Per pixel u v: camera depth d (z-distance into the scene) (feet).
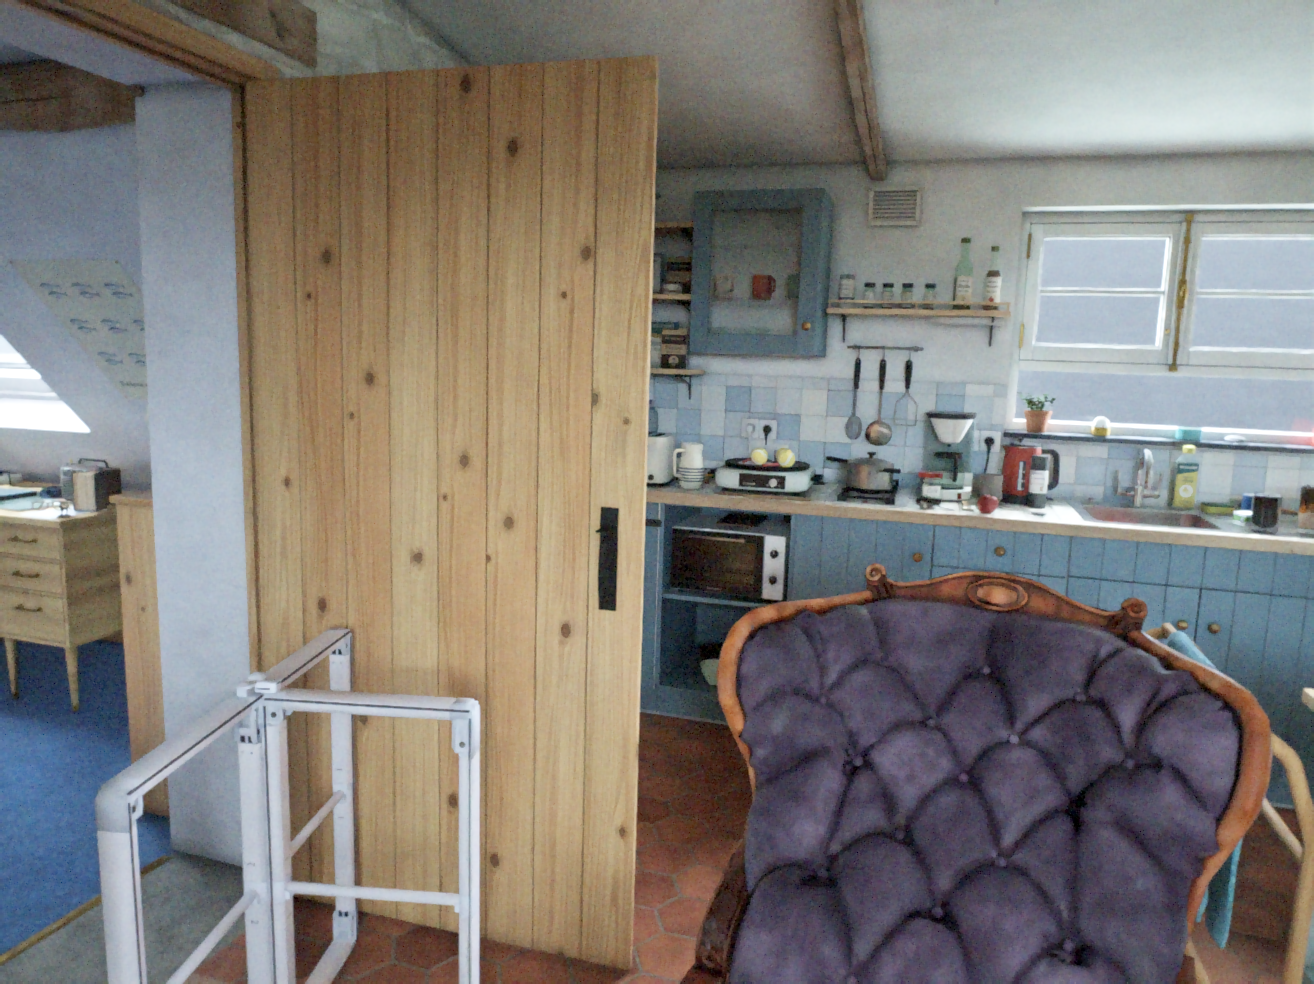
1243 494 10.025
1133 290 11.227
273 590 7.047
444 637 6.691
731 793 9.532
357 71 7.781
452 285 6.307
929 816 3.769
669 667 11.827
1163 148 10.400
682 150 11.634
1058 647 4.020
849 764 4.018
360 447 6.671
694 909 7.474
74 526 10.764
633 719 6.369
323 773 7.148
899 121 10.217
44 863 7.773
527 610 6.479
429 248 6.317
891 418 11.885
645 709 11.663
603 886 6.608
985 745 3.951
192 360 7.312
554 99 5.941
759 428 12.397
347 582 6.854
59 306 10.019
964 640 4.263
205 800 7.881
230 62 6.362
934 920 3.612
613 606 6.287
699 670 12.005
